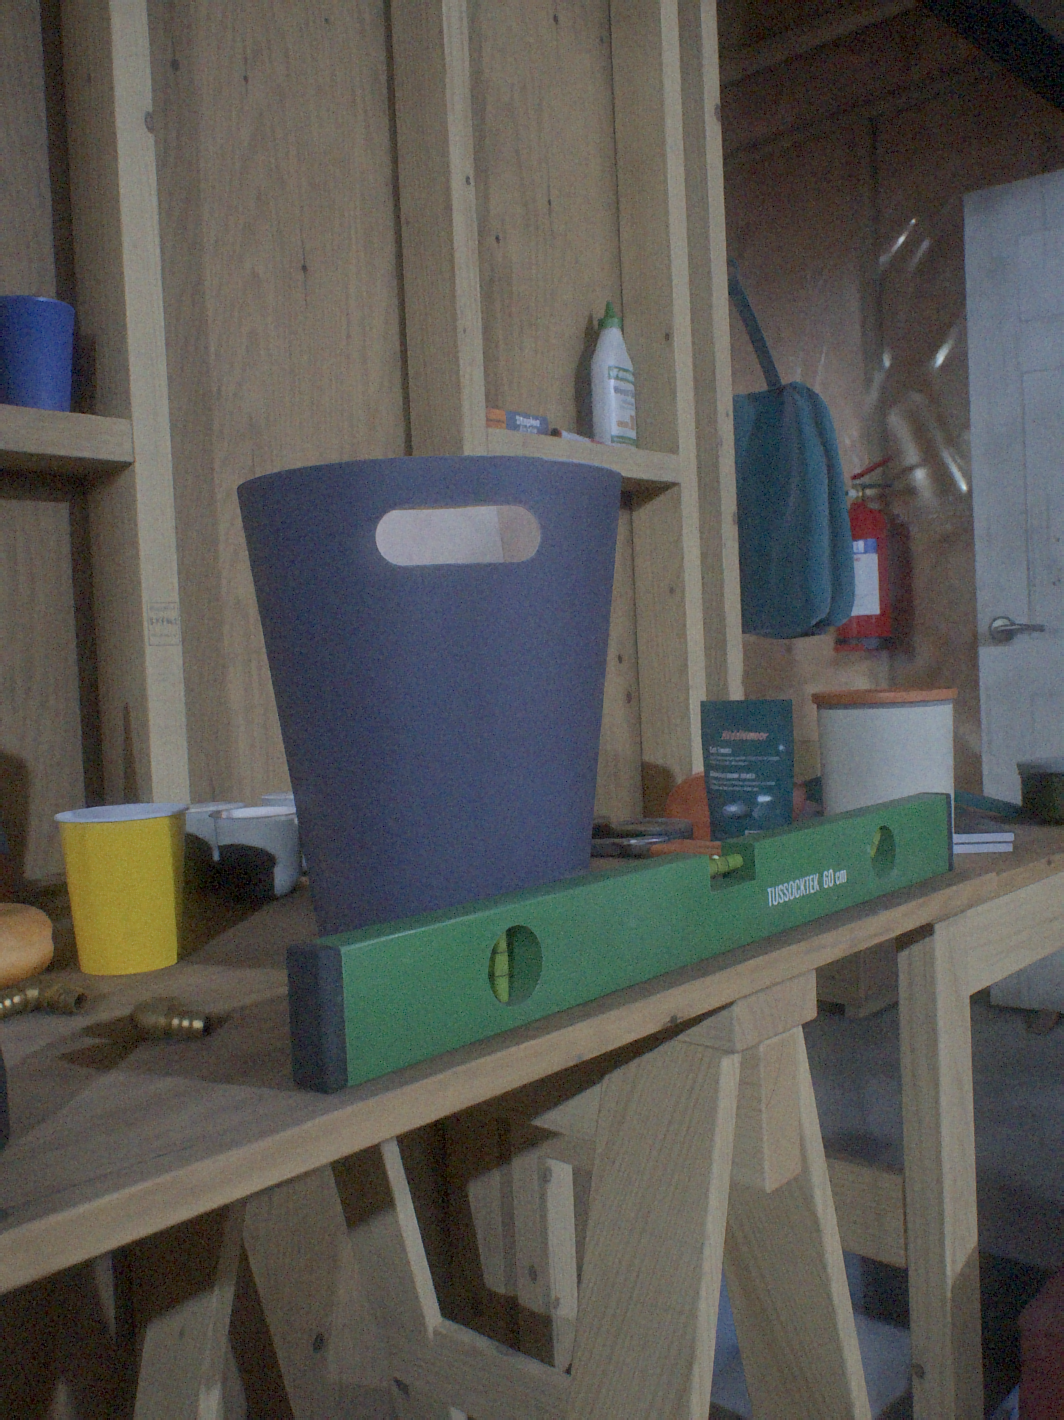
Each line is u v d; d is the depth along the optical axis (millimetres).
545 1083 860
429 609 668
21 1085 544
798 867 789
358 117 1428
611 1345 745
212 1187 452
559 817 717
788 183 3663
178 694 1151
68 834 739
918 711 1108
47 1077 554
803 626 1791
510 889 702
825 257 3604
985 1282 1599
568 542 696
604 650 749
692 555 1733
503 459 665
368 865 699
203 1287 1009
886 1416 1460
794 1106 765
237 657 1302
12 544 1132
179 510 1255
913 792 1111
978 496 3177
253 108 1325
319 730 701
